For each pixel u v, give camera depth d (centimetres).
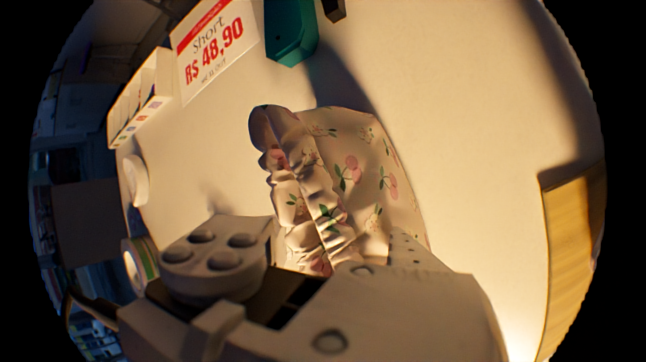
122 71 187.4
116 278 316.6
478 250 14.3
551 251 10.8
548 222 11.0
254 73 22.2
